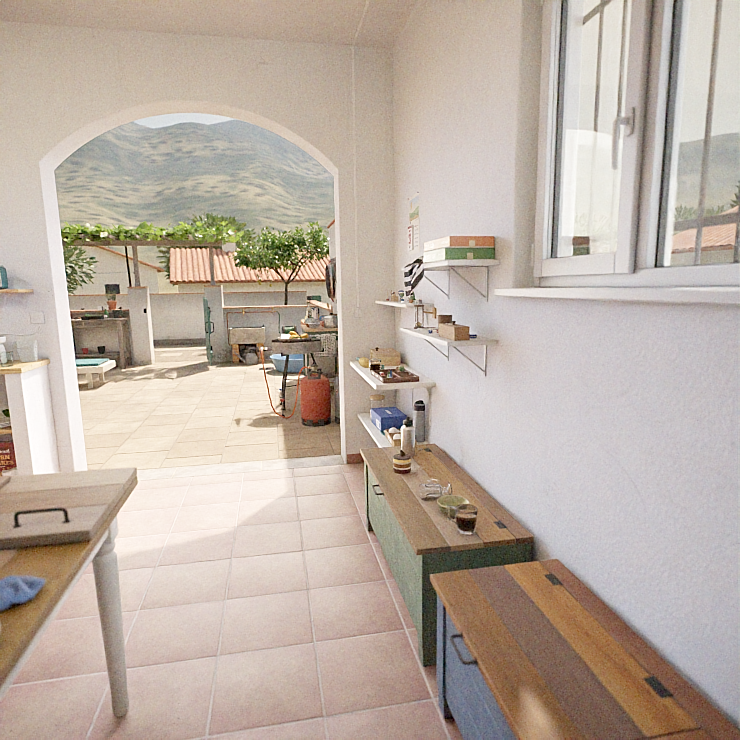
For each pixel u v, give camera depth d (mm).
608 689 1154
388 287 3849
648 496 1309
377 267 3810
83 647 1999
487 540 1831
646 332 1288
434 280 2921
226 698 1739
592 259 1592
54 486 1507
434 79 2760
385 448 2884
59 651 1979
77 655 1956
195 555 2674
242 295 12800
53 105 3264
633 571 1378
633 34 1373
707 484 1127
